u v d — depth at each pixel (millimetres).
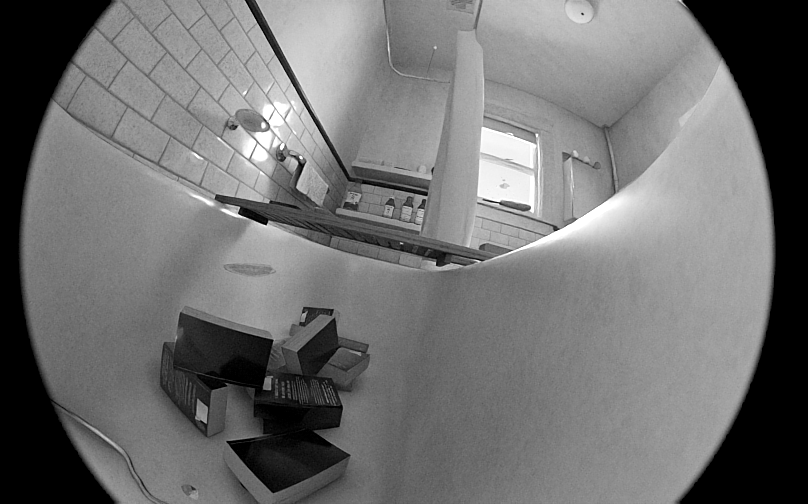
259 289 712
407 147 1674
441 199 776
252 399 368
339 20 736
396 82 1791
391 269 1249
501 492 68
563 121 1667
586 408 52
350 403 500
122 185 175
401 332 1032
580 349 77
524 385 121
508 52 1354
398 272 1230
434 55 1651
